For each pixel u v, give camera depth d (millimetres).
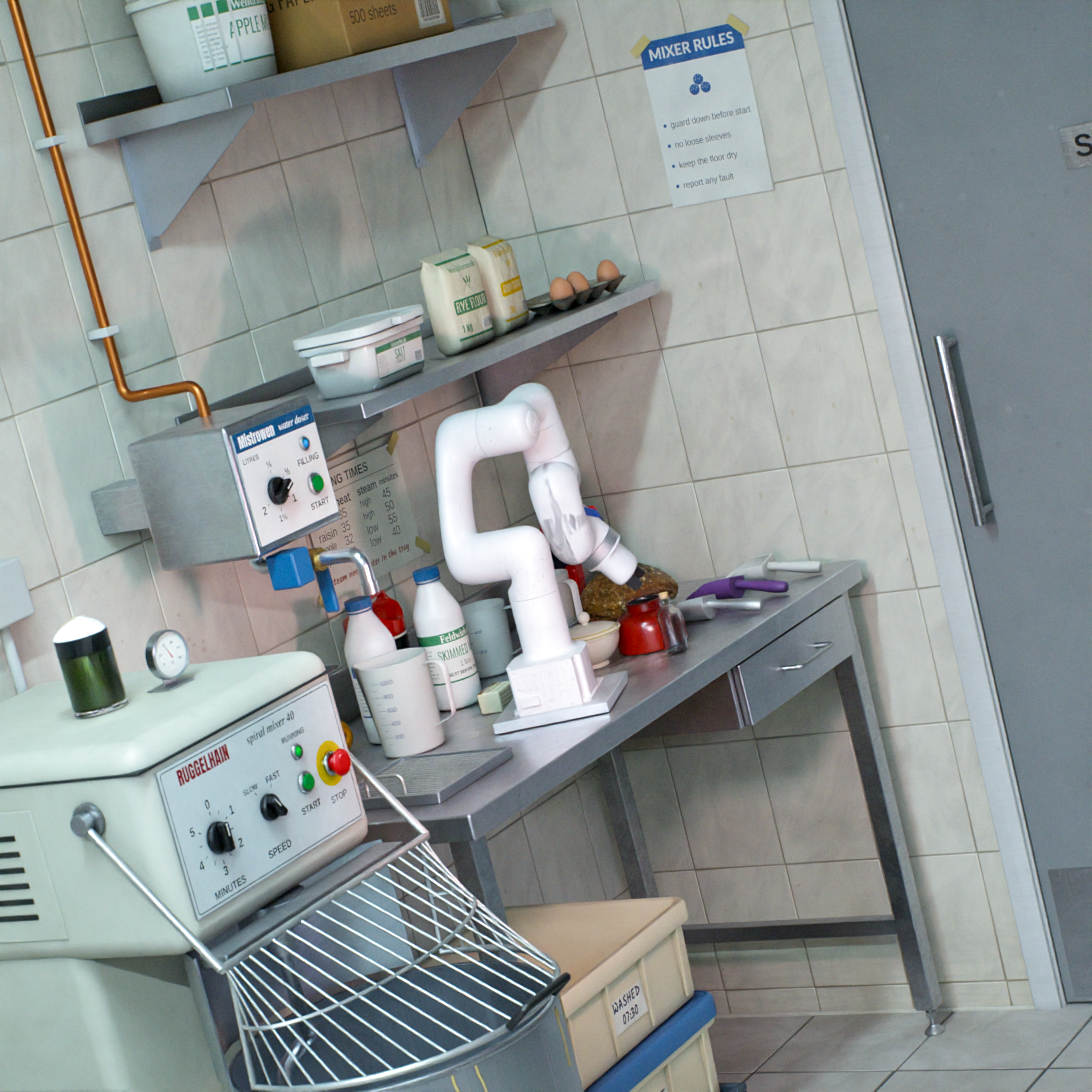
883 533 5228
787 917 5592
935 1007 5344
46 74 4493
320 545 4944
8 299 4378
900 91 4952
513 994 4005
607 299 5093
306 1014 3917
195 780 3723
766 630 4899
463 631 4814
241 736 3807
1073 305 4910
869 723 5231
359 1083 3615
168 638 3939
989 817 5295
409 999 4069
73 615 4432
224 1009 3916
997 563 5131
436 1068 4090
